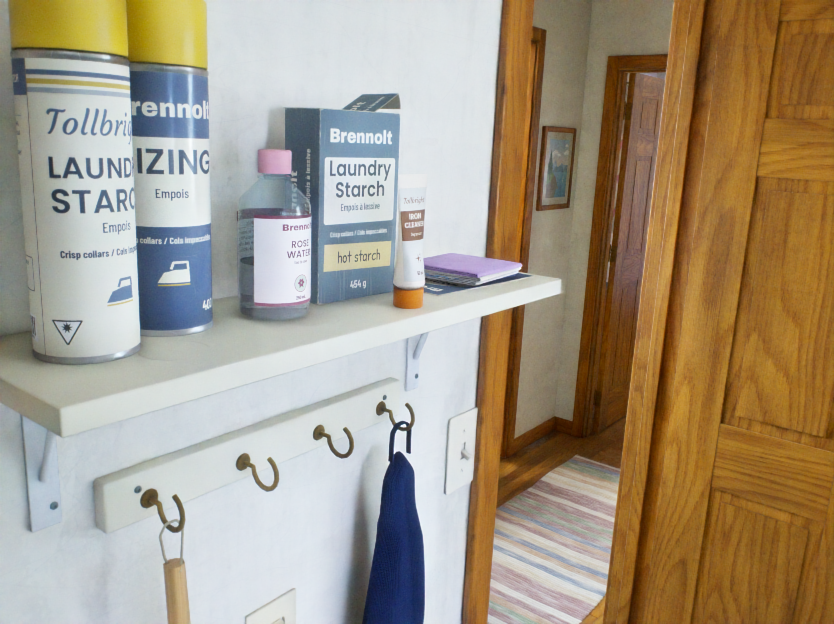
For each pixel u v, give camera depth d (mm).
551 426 4308
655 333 1784
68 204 444
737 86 1559
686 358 1716
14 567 562
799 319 1554
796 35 1477
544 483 3652
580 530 3225
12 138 507
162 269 525
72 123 435
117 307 474
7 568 558
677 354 1769
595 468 3850
